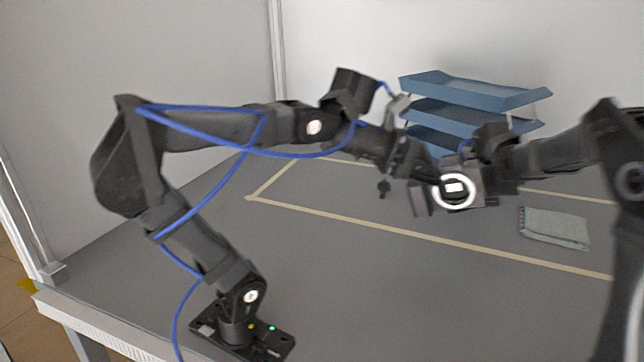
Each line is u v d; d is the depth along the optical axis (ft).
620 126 1.112
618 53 3.503
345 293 2.296
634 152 1.065
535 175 1.697
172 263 2.608
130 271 2.540
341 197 3.425
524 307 2.155
